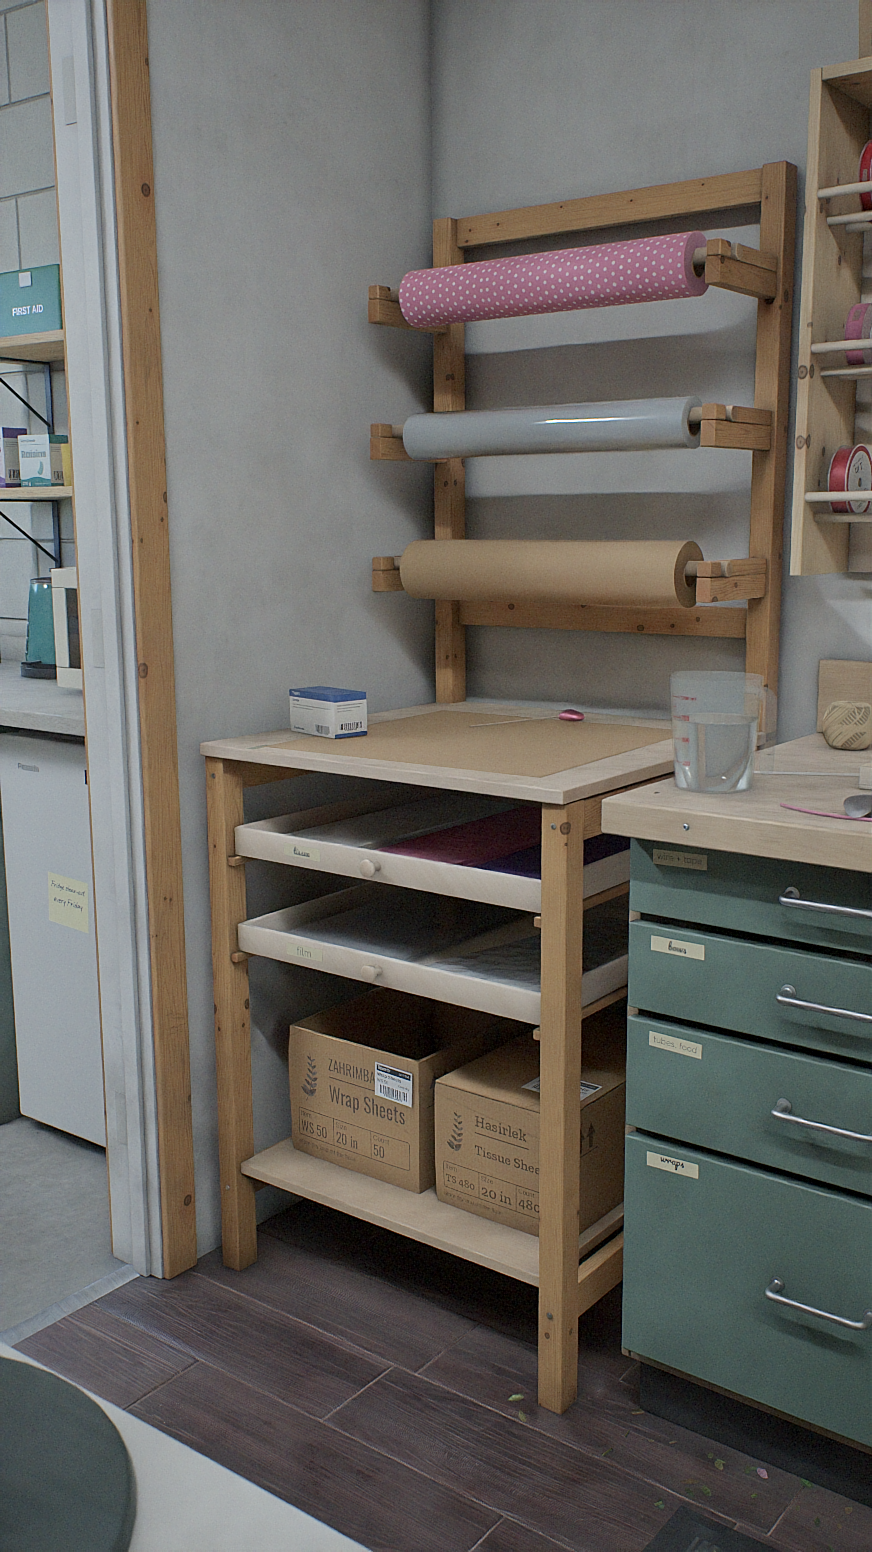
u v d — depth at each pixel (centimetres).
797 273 222.3
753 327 227.9
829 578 226.3
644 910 180.7
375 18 244.8
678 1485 184.4
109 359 209.8
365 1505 181.0
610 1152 215.0
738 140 225.0
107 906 229.1
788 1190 174.0
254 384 230.8
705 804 172.3
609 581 221.5
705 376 234.2
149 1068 228.6
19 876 280.9
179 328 217.0
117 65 201.2
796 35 217.1
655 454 241.8
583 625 250.2
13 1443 55.0
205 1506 53.2
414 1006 262.1
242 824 226.3
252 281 228.1
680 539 241.2
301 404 240.0
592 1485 184.5
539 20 243.3
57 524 340.5
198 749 229.2
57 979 278.2
